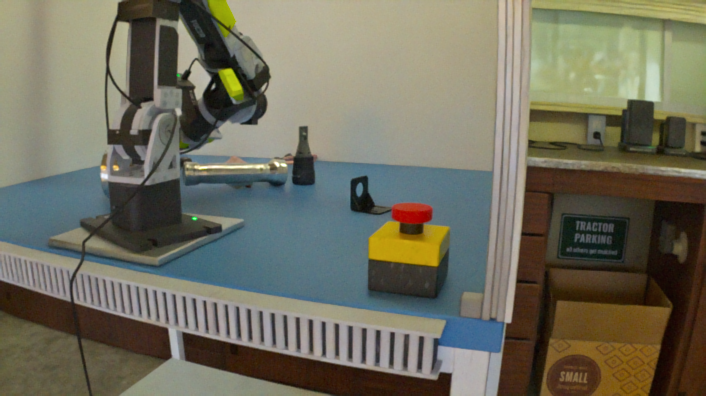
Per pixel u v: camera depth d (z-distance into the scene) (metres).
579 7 1.940
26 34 1.039
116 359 2.062
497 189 0.420
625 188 1.470
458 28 1.234
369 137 1.360
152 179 0.632
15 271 0.601
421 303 0.483
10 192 0.971
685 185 1.414
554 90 2.099
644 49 1.955
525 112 0.401
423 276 0.492
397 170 1.266
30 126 1.093
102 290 0.545
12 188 1.015
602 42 2.001
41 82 1.108
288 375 1.919
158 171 0.646
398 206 0.519
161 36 0.626
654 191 1.446
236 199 0.923
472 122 1.269
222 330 0.499
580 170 1.497
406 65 1.293
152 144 0.626
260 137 1.460
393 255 0.498
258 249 0.639
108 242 0.614
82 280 0.558
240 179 1.004
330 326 0.459
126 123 0.627
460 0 1.218
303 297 0.497
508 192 0.417
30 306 2.282
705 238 1.438
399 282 0.501
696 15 1.812
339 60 1.345
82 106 1.252
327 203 0.899
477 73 1.242
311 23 1.348
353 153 1.382
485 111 1.254
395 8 1.272
